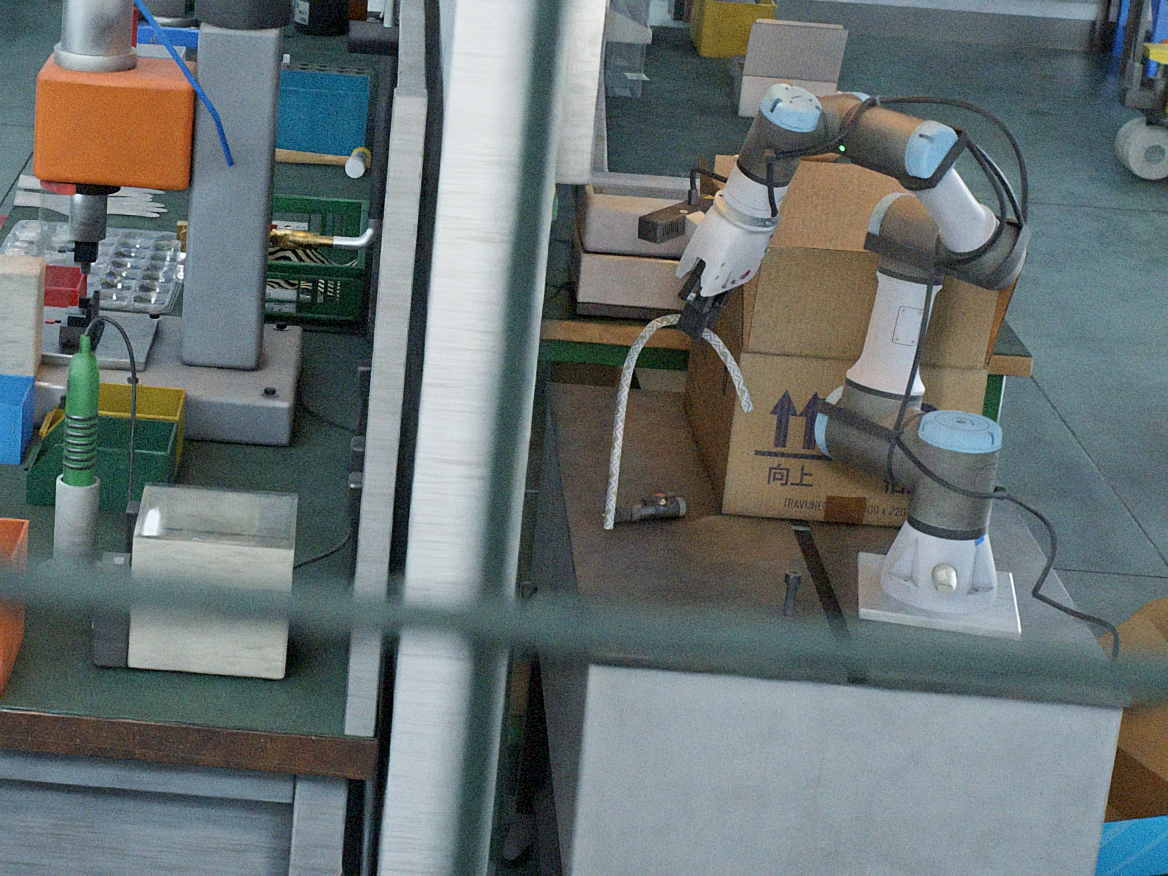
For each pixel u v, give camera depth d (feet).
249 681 8.231
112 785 8.125
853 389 9.707
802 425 10.250
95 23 10.282
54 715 7.946
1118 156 27.768
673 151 15.525
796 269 9.999
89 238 10.596
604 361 12.171
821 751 9.064
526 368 0.642
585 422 11.347
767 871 9.203
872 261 9.963
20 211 13.519
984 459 9.355
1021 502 9.472
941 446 9.364
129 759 7.974
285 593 0.653
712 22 18.413
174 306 12.072
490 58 7.240
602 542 9.999
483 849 0.680
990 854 9.131
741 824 9.159
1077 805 9.059
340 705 8.105
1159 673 0.643
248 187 10.387
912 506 9.523
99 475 9.524
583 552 9.888
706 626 0.649
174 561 8.109
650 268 11.993
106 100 10.276
